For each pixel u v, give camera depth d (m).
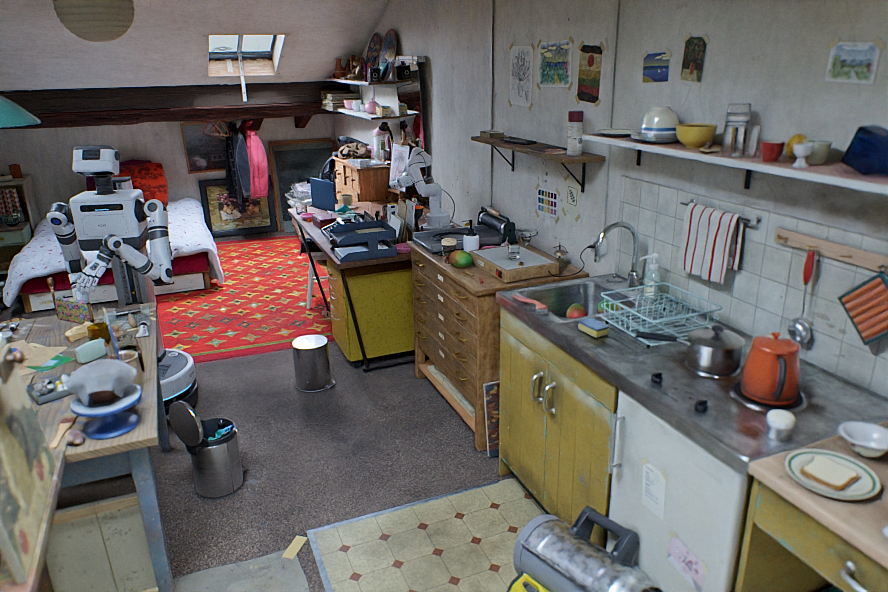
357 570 2.517
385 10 5.358
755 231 2.218
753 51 2.133
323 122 7.471
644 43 2.599
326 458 3.227
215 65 6.054
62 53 5.176
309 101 6.576
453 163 4.517
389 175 5.308
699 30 2.330
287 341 4.563
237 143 6.648
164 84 6.023
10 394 1.568
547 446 2.587
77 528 2.161
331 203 4.947
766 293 2.212
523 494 2.935
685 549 1.884
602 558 2.049
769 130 2.119
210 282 5.806
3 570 1.404
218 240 7.167
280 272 6.043
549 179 3.397
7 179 6.192
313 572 2.513
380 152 5.692
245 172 6.670
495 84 3.793
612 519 2.217
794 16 1.980
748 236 2.248
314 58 6.035
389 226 3.919
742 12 2.151
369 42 5.871
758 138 2.163
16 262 5.171
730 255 2.299
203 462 2.883
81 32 3.353
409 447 3.306
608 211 2.971
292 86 6.475
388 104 5.627
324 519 2.801
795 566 1.775
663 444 1.910
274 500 2.927
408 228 4.088
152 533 2.172
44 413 2.173
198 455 2.877
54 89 5.740
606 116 2.887
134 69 5.641
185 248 5.413
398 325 4.144
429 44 4.610
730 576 1.759
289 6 5.077
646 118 2.387
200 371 4.154
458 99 4.293
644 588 1.913
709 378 2.002
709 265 2.342
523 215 3.707
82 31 3.346
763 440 1.680
